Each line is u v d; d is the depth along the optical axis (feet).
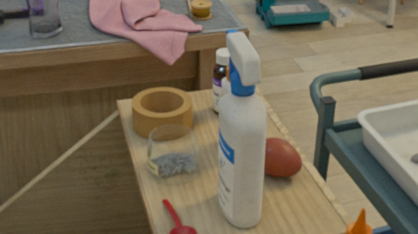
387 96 8.861
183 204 2.672
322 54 10.263
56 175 3.573
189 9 4.110
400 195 2.726
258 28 11.309
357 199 6.547
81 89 3.844
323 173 3.369
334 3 12.655
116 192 3.750
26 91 3.728
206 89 4.047
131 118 3.385
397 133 3.229
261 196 2.507
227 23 3.925
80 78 3.813
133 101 3.269
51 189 3.598
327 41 10.786
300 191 2.778
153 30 3.755
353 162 2.939
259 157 2.393
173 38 3.700
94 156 3.604
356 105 8.612
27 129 3.966
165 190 2.768
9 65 3.453
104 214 3.786
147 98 3.366
